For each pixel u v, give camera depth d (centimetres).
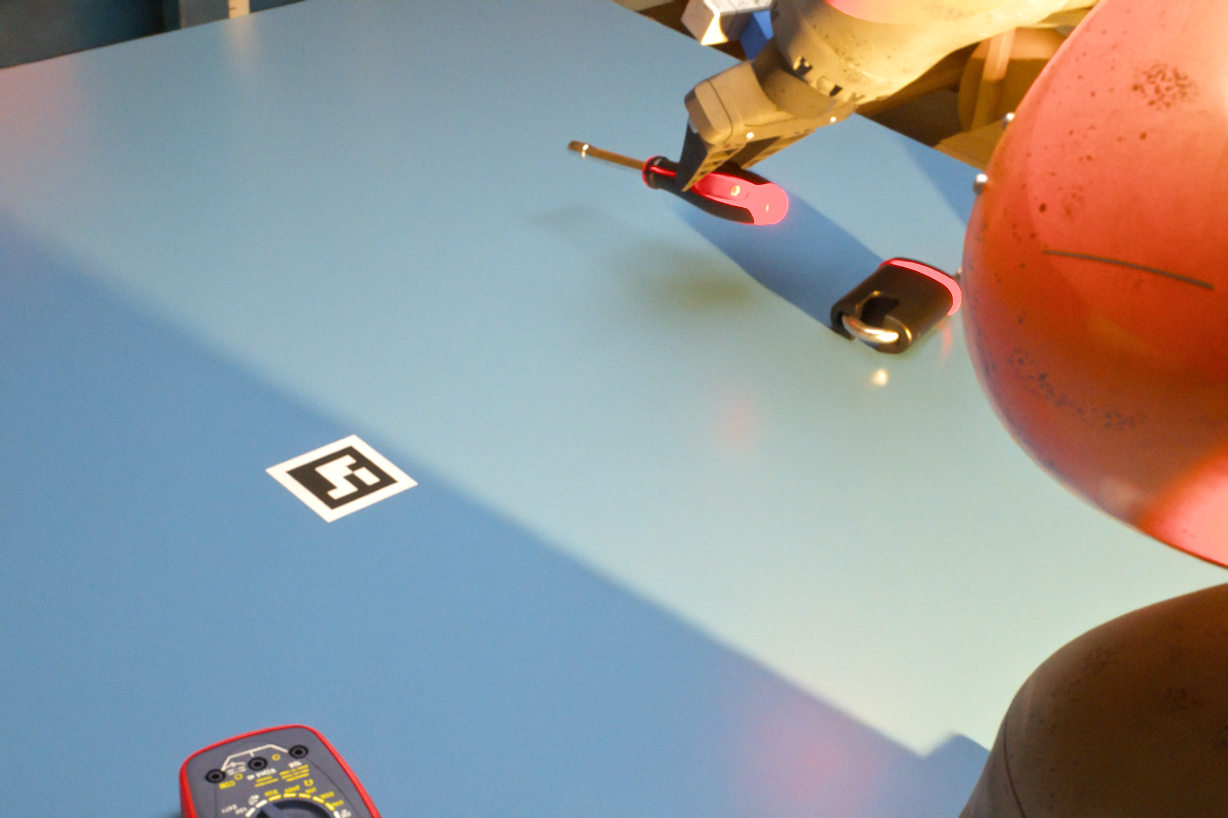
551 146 141.4
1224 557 49.6
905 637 95.5
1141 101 46.9
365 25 158.6
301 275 122.4
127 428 106.4
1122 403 46.7
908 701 91.4
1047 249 47.3
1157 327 45.4
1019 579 100.2
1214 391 45.0
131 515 99.7
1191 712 56.2
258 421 107.9
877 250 130.8
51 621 92.2
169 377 111.2
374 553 98.3
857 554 101.1
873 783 86.5
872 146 145.2
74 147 135.6
